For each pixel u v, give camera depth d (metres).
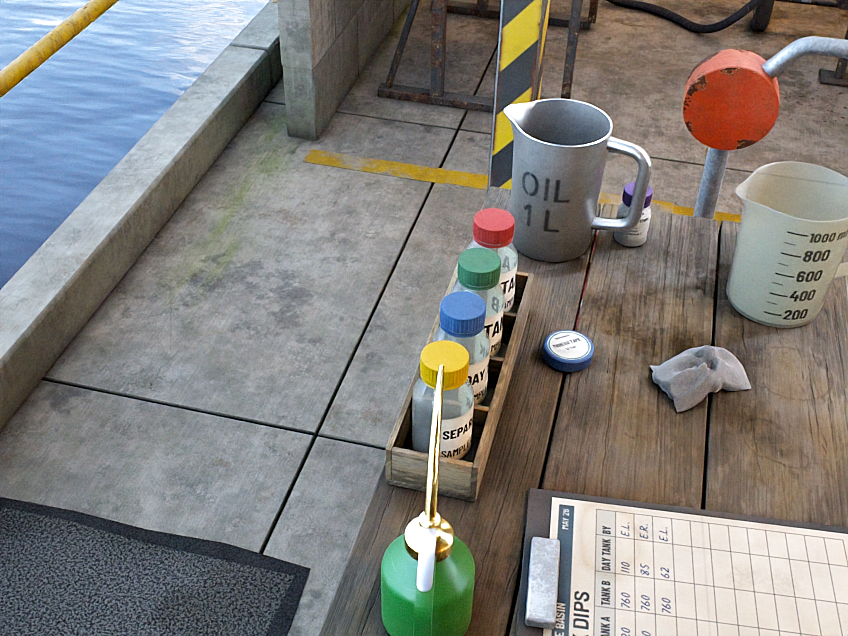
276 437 2.255
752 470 1.030
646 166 1.202
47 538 2.032
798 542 0.956
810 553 0.947
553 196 1.223
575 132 1.284
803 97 3.527
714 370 1.108
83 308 2.496
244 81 3.228
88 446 2.223
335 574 1.982
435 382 0.930
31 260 2.478
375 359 2.456
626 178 3.102
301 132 3.229
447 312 0.983
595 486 1.010
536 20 1.653
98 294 2.556
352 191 3.017
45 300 2.363
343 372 2.423
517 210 1.271
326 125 3.303
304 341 2.502
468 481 0.973
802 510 0.992
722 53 1.503
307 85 3.118
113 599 1.927
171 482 2.150
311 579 1.972
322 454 2.219
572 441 1.055
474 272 1.034
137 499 2.113
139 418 2.290
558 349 1.139
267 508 2.103
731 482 1.017
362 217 2.915
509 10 1.654
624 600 0.903
